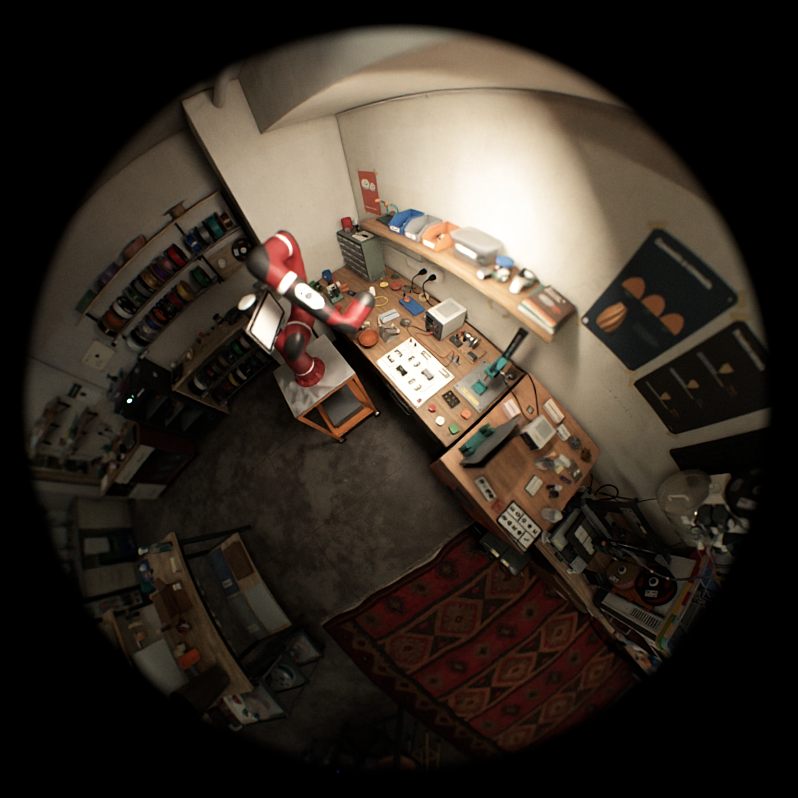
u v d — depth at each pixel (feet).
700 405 0.969
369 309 2.497
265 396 7.152
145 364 3.855
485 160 1.424
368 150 2.295
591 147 0.663
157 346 4.129
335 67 0.458
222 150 1.486
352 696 2.964
